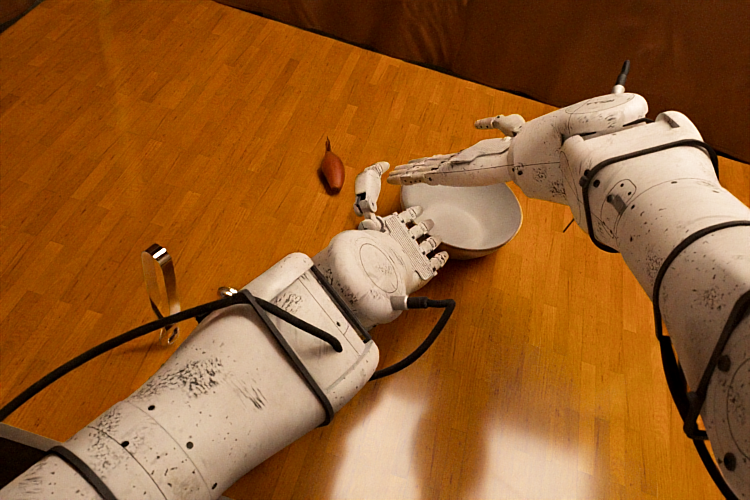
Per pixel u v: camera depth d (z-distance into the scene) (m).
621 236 0.435
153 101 0.909
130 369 0.646
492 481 0.636
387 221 0.599
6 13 0.960
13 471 1.319
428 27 1.042
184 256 0.746
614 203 0.454
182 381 0.351
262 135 0.905
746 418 0.270
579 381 0.731
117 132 0.857
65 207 0.762
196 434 0.337
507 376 0.718
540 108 1.067
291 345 0.392
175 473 0.323
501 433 0.671
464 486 0.628
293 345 0.392
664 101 1.027
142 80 0.934
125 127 0.866
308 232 0.803
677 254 0.363
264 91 0.969
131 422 0.330
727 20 0.913
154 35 1.009
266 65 1.011
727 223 0.356
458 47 1.057
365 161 0.908
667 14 0.930
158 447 0.323
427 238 0.756
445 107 1.024
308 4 1.063
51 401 0.612
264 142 0.896
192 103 0.922
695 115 1.029
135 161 0.829
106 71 0.933
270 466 0.607
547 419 0.692
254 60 1.014
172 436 0.330
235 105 0.936
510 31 1.004
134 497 0.308
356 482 0.612
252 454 0.359
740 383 0.277
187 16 1.057
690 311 0.332
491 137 0.994
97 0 1.041
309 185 0.857
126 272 0.718
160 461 0.321
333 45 1.080
